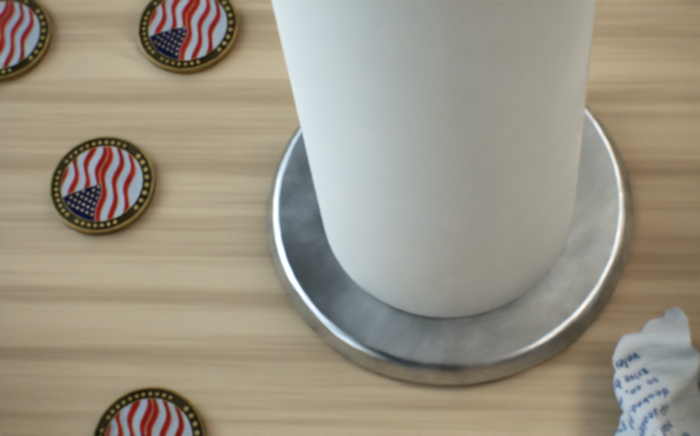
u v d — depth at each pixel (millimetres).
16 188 652
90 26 683
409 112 453
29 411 609
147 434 598
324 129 494
